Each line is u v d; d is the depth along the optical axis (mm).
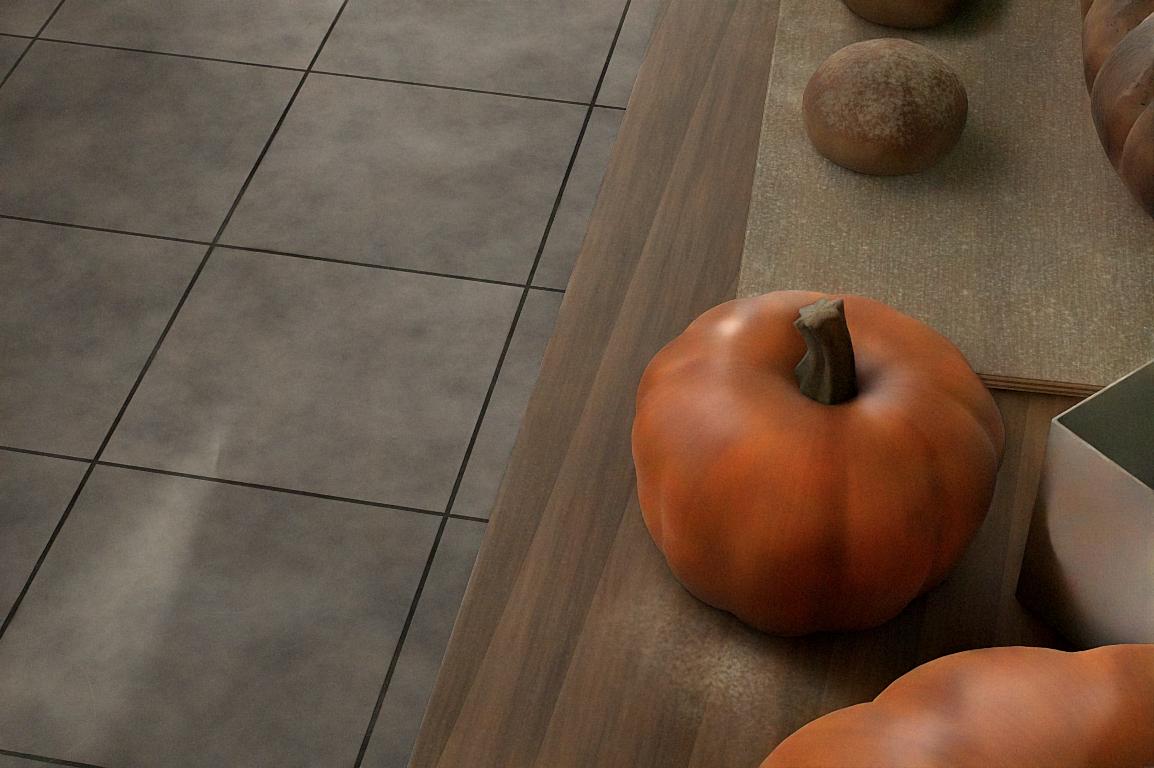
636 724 803
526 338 1870
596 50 2222
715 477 789
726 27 1173
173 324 1883
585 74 2187
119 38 2235
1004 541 876
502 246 1970
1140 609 791
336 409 1799
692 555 808
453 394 1814
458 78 2181
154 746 1527
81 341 1865
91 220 1997
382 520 1700
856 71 1041
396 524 1697
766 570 789
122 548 1675
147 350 1856
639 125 1101
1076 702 589
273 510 1708
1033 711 586
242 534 1688
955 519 797
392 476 1738
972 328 965
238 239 1976
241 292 1917
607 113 2134
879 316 838
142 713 1550
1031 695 593
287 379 1828
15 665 1584
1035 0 1179
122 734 1535
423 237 1979
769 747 795
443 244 1971
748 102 1118
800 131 1082
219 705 1556
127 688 1568
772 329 829
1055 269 998
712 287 1001
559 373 954
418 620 1619
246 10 2278
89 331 1875
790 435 786
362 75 2184
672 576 860
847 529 782
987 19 1164
